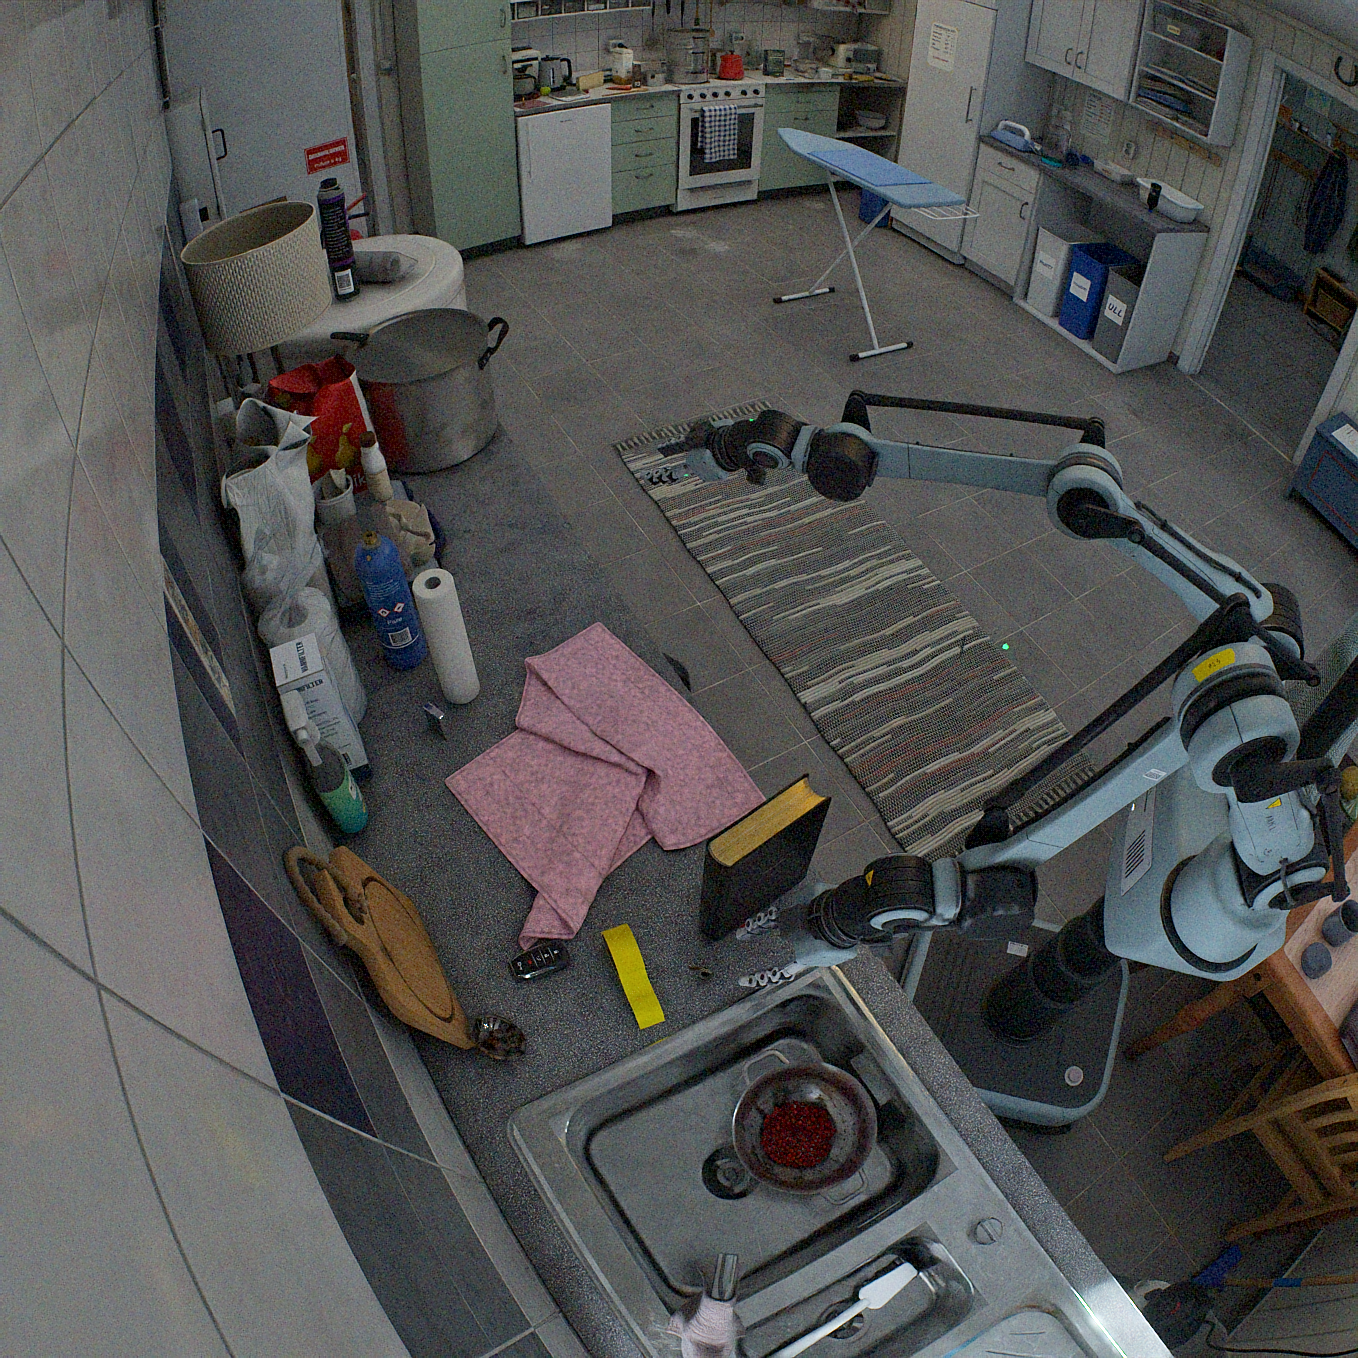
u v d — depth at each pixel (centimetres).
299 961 62.8
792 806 100.5
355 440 152.2
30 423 37.4
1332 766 52.1
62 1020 20.9
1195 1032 184.8
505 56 355.1
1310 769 52.2
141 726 46.2
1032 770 76.5
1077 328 407.8
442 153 382.0
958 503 315.3
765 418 113.4
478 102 369.3
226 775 66.3
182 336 129.9
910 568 290.1
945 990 174.1
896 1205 90.1
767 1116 109.8
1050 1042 164.9
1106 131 368.2
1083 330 405.6
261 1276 23.4
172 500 82.8
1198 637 60.6
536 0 365.1
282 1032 47.8
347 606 143.7
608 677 140.6
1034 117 395.7
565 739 130.6
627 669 141.8
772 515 305.2
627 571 286.2
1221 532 316.2
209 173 174.8
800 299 416.2
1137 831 112.9
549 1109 96.6
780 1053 110.1
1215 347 434.1
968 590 286.0
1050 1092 157.2
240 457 131.7
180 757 53.3
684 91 418.9
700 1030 104.4
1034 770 76.1
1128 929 106.3
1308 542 318.0
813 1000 109.5
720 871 96.4
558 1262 83.2
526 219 434.9
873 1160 107.0
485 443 178.2
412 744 131.5
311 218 132.1
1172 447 353.9
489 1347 44.4
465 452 174.2
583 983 108.4
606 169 434.8
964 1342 74.5
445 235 420.2
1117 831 123.2
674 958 111.2
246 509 121.5
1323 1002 119.6
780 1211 102.1
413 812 123.8
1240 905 79.5
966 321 413.4
